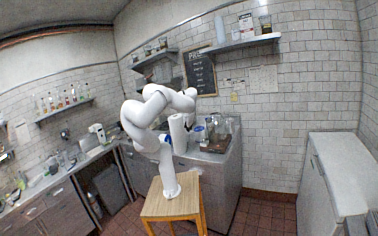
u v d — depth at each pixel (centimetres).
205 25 132.0
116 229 150.2
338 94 76.8
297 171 116.8
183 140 114.7
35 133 120.0
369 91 47.5
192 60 151.1
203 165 102.7
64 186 111.2
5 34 63.6
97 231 142.7
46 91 133.5
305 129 103.9
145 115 50.7
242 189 163.1
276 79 109.0
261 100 123.1
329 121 87.4
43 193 89.0
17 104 95.9
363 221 18.3
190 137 142.8
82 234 119.4
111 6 172.0
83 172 180.5
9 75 81.2
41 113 128.1
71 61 163.0
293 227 102.2
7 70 77.3
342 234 30.2
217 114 155.1
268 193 143.0
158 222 157.0
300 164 113.5
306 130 103.4
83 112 184.4
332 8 59.0
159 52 143.3
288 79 103.1
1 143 72.4
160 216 69.4
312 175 81.4
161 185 93.2
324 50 76.4
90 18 176.1
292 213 116.5
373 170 31.4
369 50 39.3
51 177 110.0
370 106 47.4
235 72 130.2
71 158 147.8
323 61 79.4
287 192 128.3
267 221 122.1
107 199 166.9
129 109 52.9
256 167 144.4
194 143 128.6
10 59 79.2
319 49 78.9
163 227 149.2
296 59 94.1
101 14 180.7
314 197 69.9
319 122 93.9
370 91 46.1
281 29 94.0
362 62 52.5
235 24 115.5
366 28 36.2
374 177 28.1
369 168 34.9
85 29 172.4
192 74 156.4
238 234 121.1
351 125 72.3
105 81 216.4
